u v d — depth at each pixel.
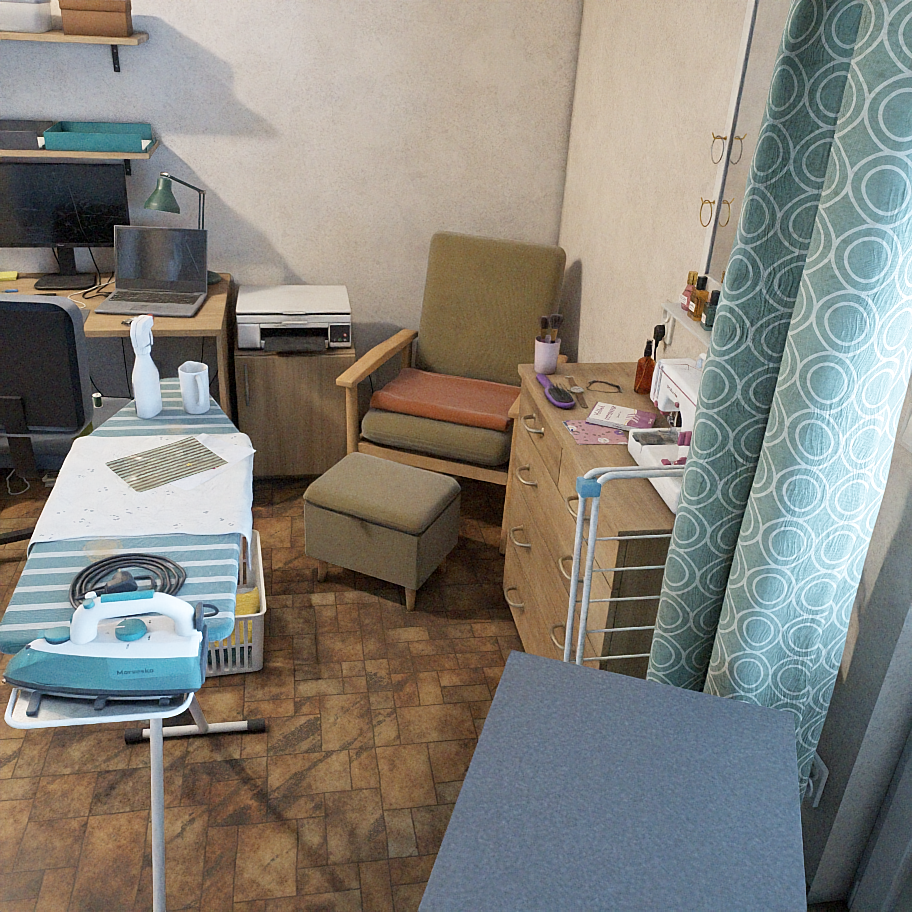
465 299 3.552
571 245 3.644
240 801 2.247
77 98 3.269
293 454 3.555
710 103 2.412
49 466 2.755
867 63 1.125
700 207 2.490
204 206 3.515
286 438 3.518
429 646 2.804
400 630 2.865
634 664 2.051
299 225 3.609
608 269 3.228
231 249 3.609
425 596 3.029
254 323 3.346
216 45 3.264
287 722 2.490
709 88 2.415
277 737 2.440
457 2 3.331
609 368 2.640
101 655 1.284
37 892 2.001
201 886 2.035
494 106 3.523
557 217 3.771
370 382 3.964
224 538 1.665
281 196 3.546
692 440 1.531
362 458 3.075
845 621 1.562
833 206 1.199
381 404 3.223
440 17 3.344
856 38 1.242
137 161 3.400
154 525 1.686
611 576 1.935
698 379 1.933
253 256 3.636
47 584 1.516
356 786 2.307
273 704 2.548
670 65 2.654
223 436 2.015
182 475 1.851
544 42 3.445
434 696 2.610
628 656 1.967
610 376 2.586
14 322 2.502
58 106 3.270
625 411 2.335
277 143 3.453
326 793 2.283
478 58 3.432
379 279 3.767
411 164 3.572
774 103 1.289
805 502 1.370
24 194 3.234
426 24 3.347
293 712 2.525
